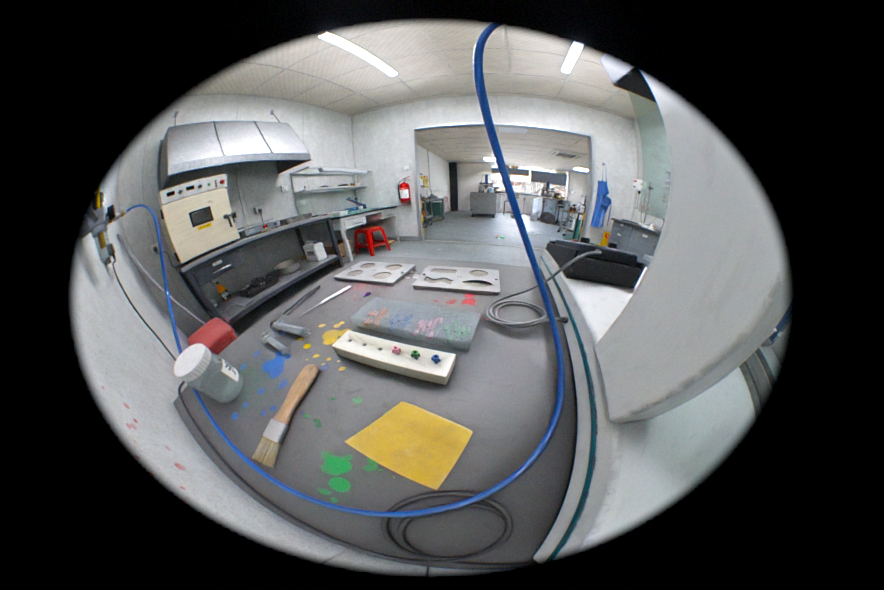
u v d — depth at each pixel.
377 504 0.069
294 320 0.338
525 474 0.096
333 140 1.712
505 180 0.145
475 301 0.377
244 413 0.145
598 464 0.057
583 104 0.693
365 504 0.067
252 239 1.021
